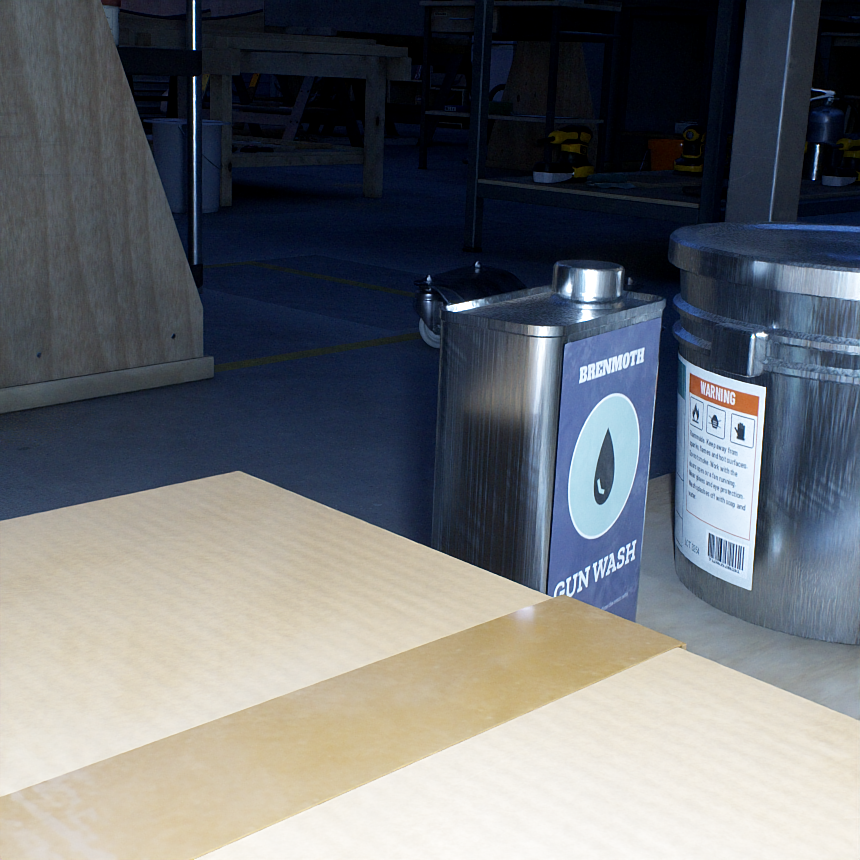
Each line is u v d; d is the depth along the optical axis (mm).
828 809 309
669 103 7714
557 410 555
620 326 588
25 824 288
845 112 9839
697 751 333
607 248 4064
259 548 460
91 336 2006
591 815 302
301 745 327
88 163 1941
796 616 702
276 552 456
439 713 346
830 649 691
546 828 296
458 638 392
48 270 1930
